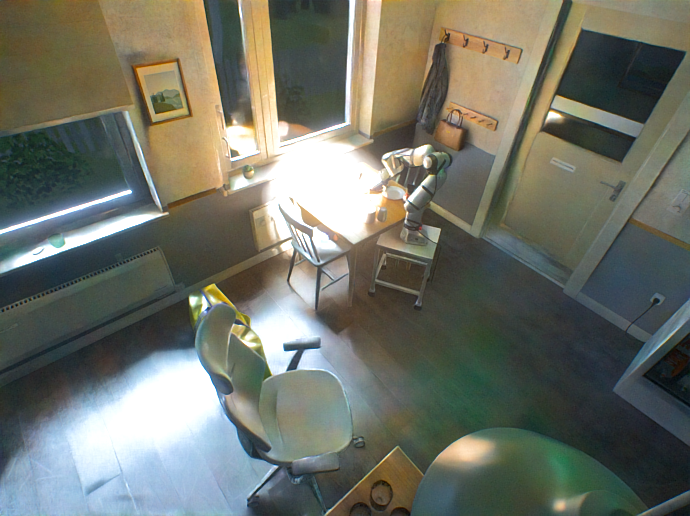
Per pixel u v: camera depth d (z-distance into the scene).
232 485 2.130
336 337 2.892
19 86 1.728
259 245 3.205
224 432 2.339
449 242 3.789
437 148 3.783
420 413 2.486
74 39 1.765
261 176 2.968
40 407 2.397
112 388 2.511
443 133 3.495
